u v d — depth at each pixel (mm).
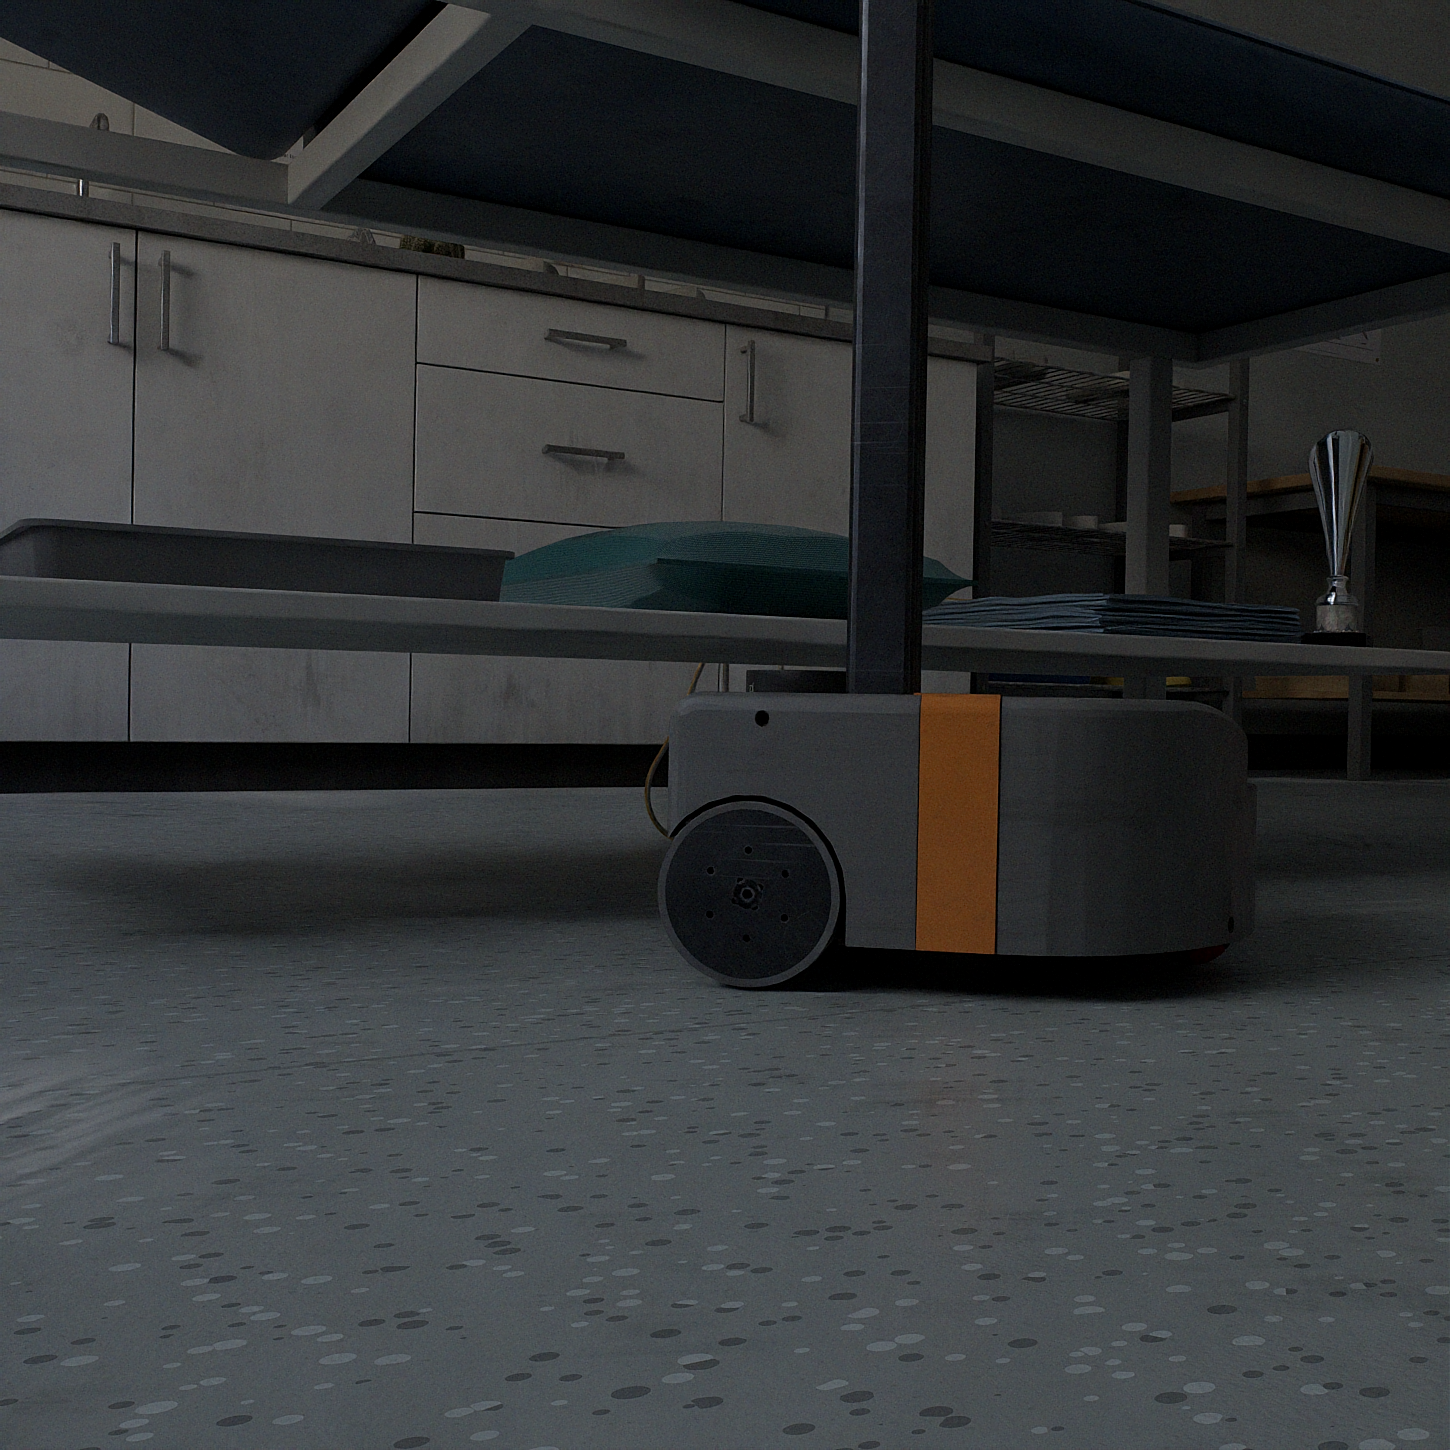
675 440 2979
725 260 1728
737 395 3045
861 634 878
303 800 2438
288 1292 420
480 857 1600
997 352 3705
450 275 2736
